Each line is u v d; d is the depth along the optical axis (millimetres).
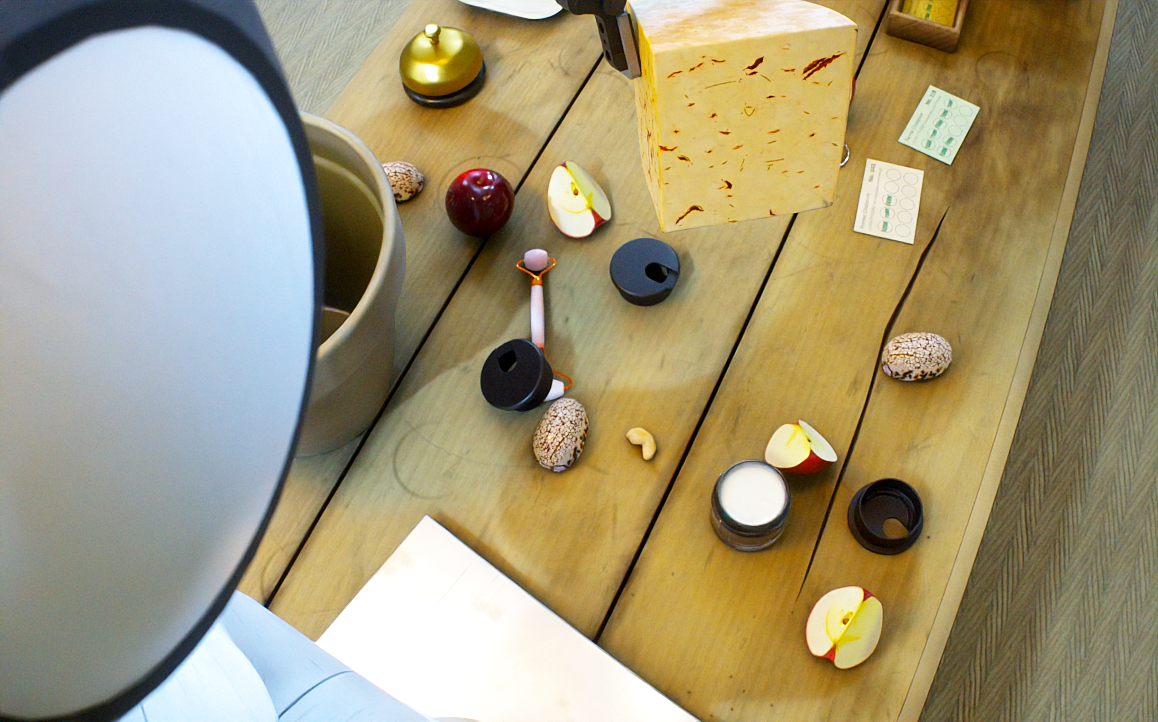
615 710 697
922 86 971
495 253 908
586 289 884
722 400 826
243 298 92
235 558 107
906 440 797
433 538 767
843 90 490
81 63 75
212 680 244
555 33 1034
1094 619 1581
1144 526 1648
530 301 882
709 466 800
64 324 72
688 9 528
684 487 793
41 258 70
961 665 1568
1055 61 979
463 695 709
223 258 88
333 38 2339
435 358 862
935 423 802
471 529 788
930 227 892
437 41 961
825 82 487
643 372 842
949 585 738
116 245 76
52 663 80
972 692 1545
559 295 883
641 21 519
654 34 495
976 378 818
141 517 82
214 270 87
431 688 712
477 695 708
